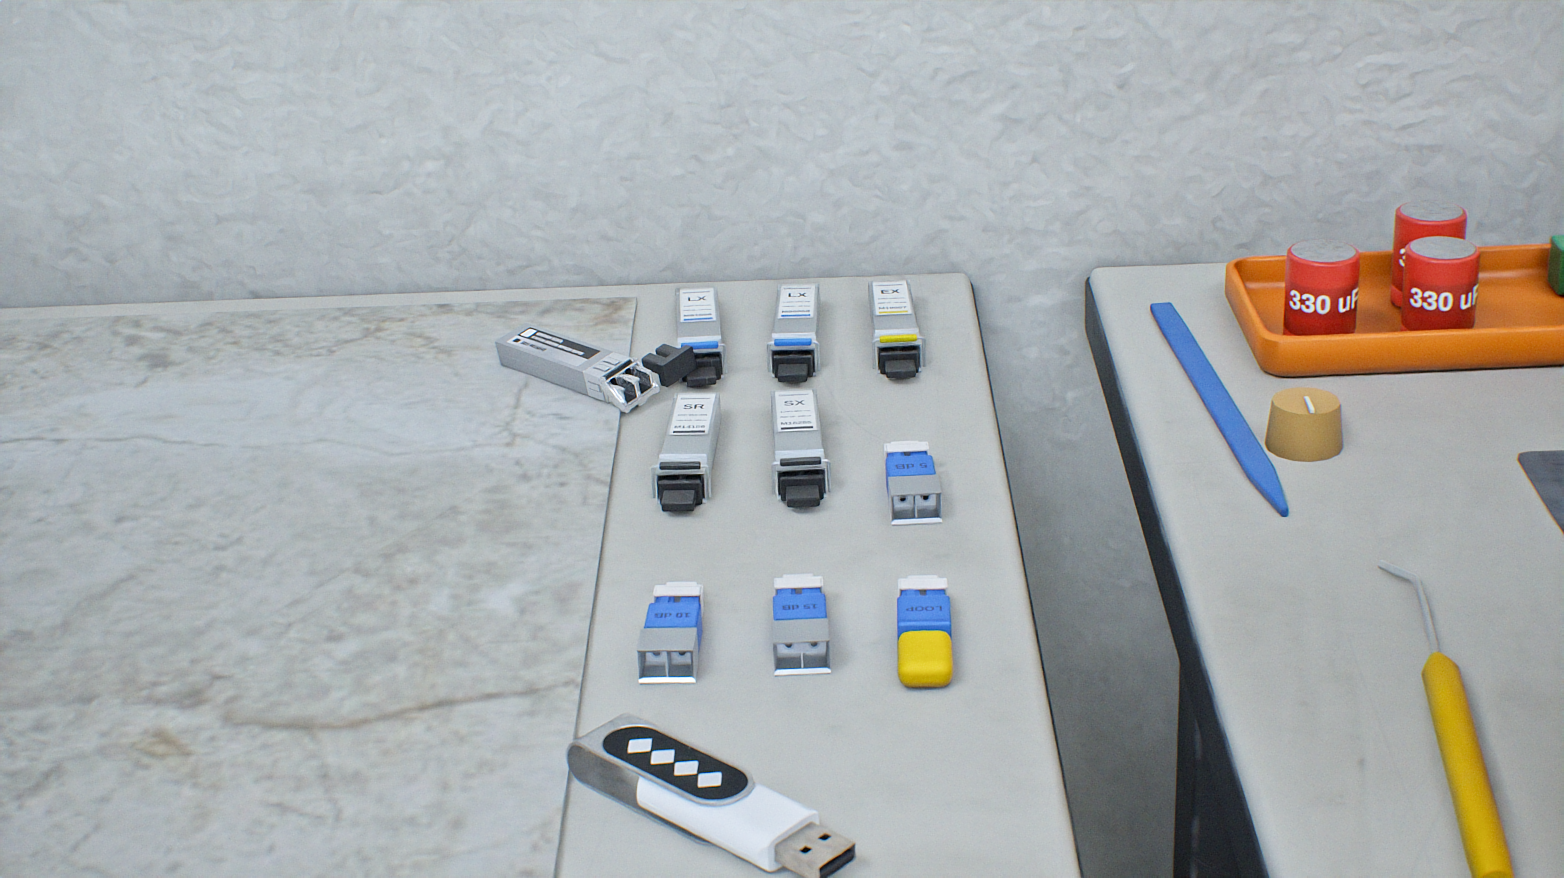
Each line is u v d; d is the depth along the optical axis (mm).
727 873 531
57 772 575
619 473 712
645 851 540
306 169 834
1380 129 826
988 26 812
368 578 655
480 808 554
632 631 628
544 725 585
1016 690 595
